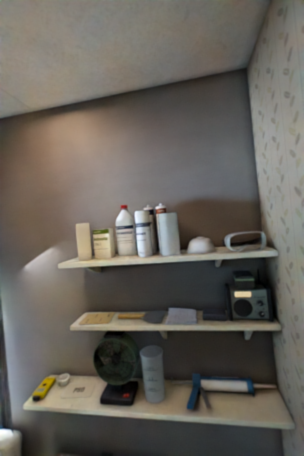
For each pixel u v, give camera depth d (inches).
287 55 25.44
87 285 47.42
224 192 42.12
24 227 50.12
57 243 48.64
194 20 30.38
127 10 28.08
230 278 42.05
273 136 31.67
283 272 32.68
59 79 39.78
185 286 43.61
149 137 44.69
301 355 29.18
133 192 45.39
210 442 42.98
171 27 31.15
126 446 46.12
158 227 41.54
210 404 37.48
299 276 27.62
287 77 25.92
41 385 44.38
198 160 42.96
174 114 43.73
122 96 45.65
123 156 45.72
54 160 48.61
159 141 44.32
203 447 43.23
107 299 46.62
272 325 34.98
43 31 29.94
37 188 49.44
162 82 43.37
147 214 39.06
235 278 37.02
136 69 39.02
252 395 38.53
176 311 41.95
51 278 48.98
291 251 29.26
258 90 36.04
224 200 42.13
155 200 44.57
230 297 37.54
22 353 50.49
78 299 47.83
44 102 46.45
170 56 36.66
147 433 45.27
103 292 46.77
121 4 27.24
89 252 41.10
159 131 44.30
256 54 35.41
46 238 49.13
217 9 29.07
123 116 45.65
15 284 50.67
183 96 43.38
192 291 43.37
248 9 29.47
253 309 36.88
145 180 44.91
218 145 42.25
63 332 48.55
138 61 37.13
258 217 41.05
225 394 39.27
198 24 31.06
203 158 42.78
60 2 26.33
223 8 29.00
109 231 40.97
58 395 42.68
